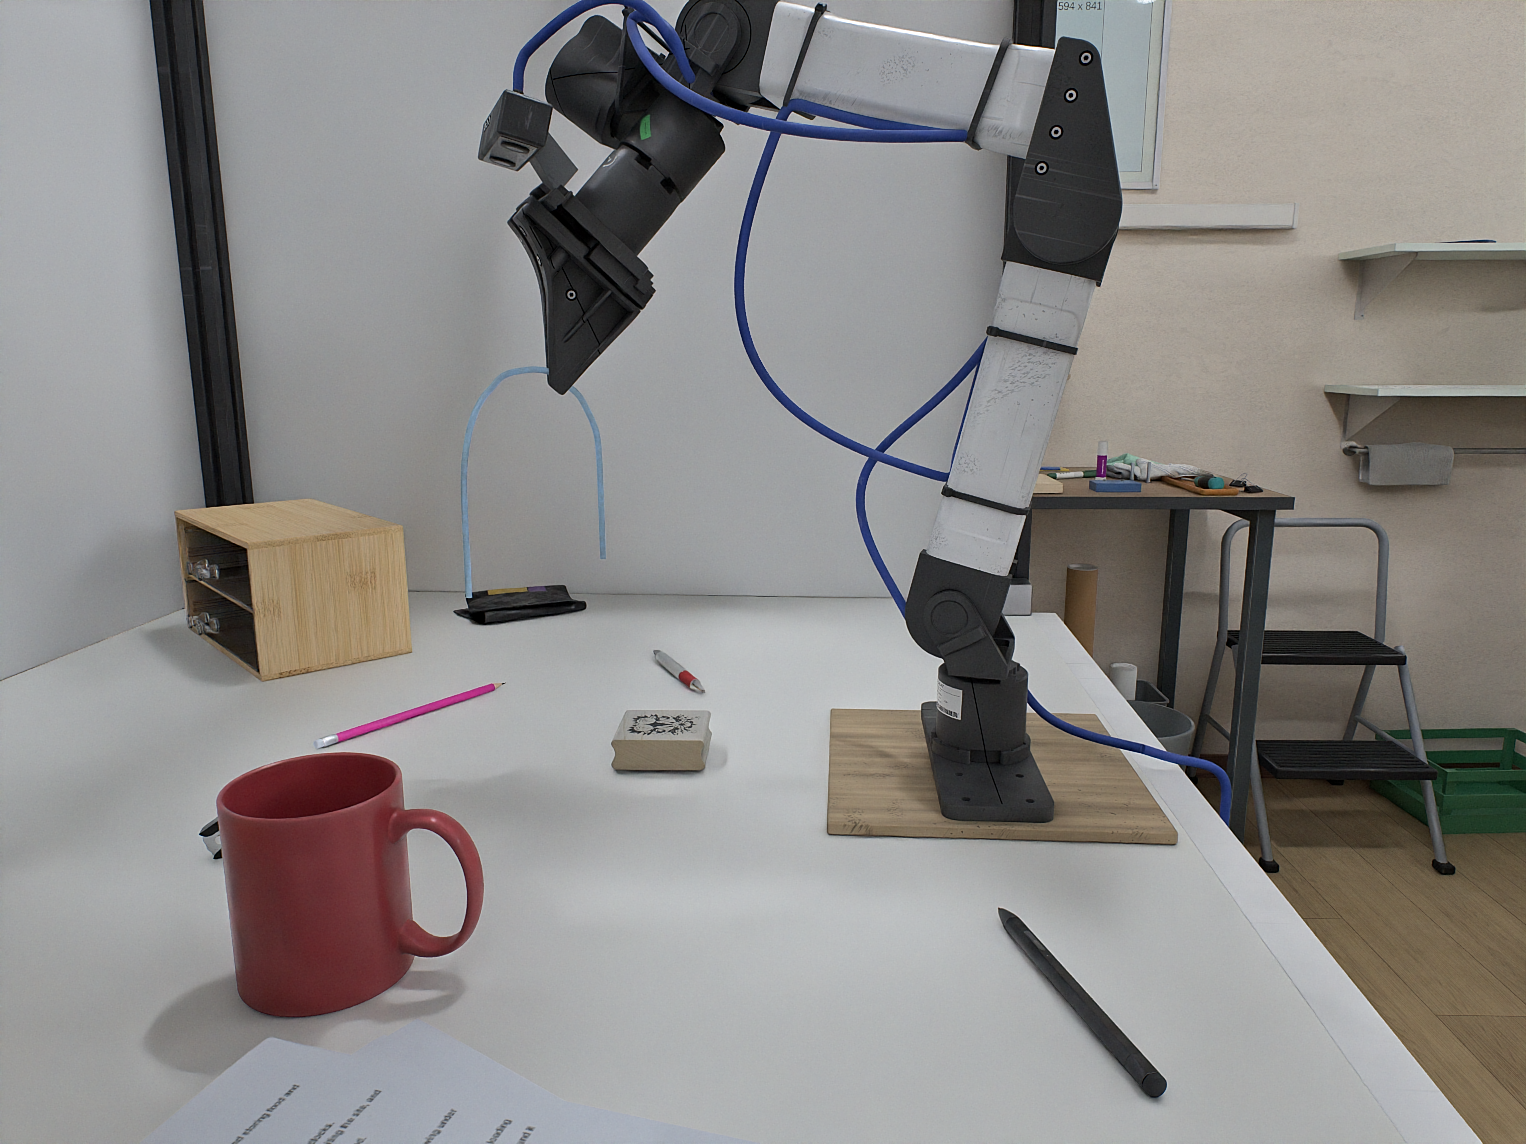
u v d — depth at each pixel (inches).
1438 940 87.42
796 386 49.17
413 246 49.04
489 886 23.67
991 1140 16.06
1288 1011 19.18
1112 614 117.35
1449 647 117.15
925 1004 19.39
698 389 49.50
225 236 49.35
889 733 31.99
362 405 50.73
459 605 49.57
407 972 20.41
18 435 39.11
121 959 20.86
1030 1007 19.30
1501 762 117.71
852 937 21.60
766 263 48.13
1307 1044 18.27
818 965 20.62
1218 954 20.98
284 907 18.54
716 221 47.91
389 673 39.20
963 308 47.96
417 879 23.98
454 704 35.78
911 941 21.45
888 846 25.54
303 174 48.70
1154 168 107.28
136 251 45.51
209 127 48.02
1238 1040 18.37
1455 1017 77.37
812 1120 16.48
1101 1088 17.19
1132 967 20.54
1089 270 25.33
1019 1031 18.62
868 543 31.14
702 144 28.18
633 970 20.46
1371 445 109.99
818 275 48.09
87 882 23.87
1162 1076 16.95
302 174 48.71
